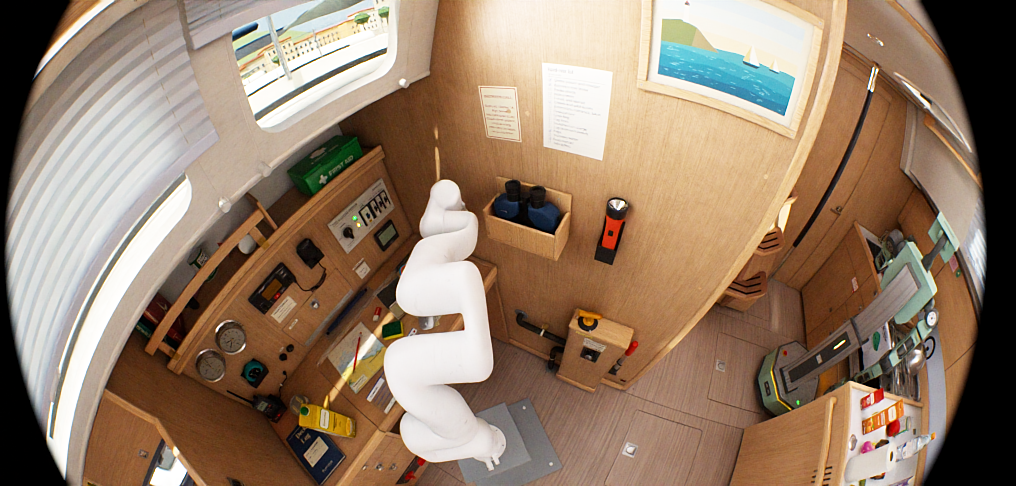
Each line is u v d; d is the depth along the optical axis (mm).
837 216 1018
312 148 990
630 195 630
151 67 96
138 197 149
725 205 494
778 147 339
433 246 520
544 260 994
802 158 309
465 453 515
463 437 453
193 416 373
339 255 1023
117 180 109
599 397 1475
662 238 659
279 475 500
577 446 1299
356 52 980
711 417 1211
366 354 956
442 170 932
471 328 401
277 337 829
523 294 1249
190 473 212
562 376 1540
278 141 377
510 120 659
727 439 1078
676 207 577
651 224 651
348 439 739
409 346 408
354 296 1151
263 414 771
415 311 437
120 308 147
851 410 329
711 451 1066
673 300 782
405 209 1264
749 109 336
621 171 600
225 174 303
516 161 746
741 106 343
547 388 1566
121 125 91
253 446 525
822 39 149
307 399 822
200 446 309
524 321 1362
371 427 771
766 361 1215
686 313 785
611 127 539
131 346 280
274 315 806
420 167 982
